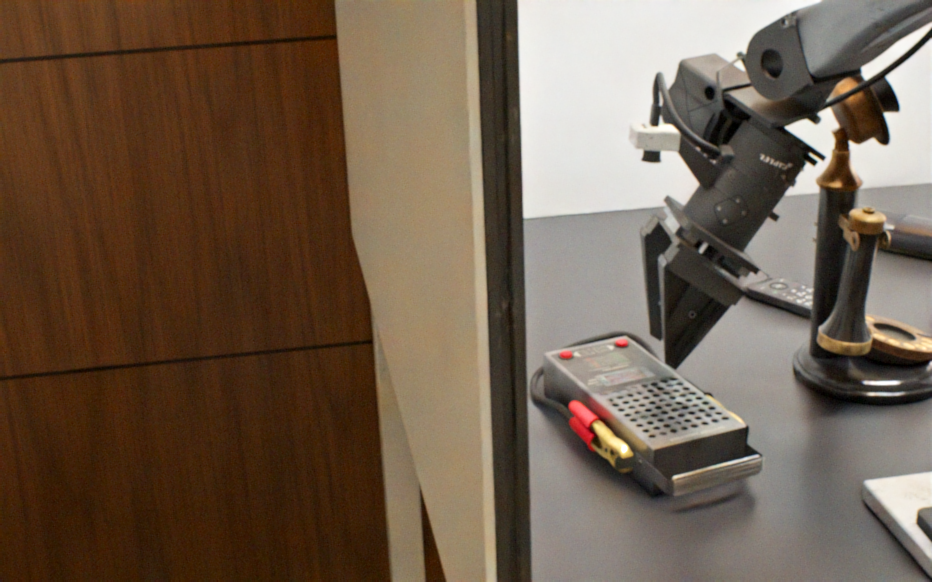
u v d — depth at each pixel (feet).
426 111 2.569
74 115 5.781
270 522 6.682
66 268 6.026
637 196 5.568
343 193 6.117
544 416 3.831
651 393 3.629
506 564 2.369
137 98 5.800
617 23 5.280
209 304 6.205
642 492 3.410
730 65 3.568
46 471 6.375
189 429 6.420
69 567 6.586
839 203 3.769
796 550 3.131
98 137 5.834
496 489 2.309
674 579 3.040
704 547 3.159
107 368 6.234
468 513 2.535
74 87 5.737
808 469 3.487
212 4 5.708
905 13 2.959
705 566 3.084
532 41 5.248
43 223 5.932
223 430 6.453
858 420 3.733
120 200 5.953
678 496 3.385
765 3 5.356
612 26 5.281
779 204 5.575
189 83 5.815
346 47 4.660
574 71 5.322
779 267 4.883
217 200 6.029
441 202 2.478
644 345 3.953
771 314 4.472
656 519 3.285
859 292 3.686
